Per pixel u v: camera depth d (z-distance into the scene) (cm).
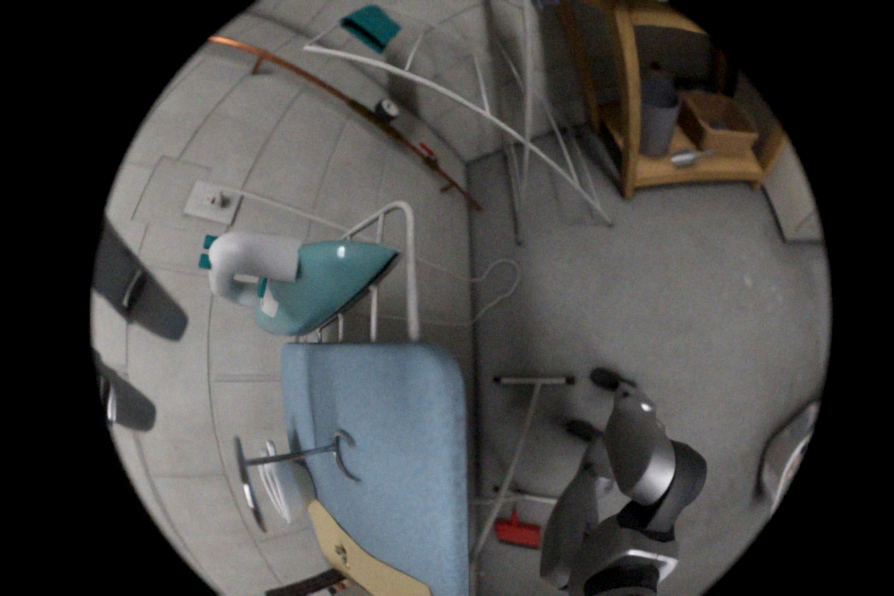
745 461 27.4
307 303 17.5
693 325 56.6
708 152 36.5
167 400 14.8
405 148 79.1
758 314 36.7
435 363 12.0
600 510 63.2
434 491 10.5
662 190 64.5
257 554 16.5
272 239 12.1
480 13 33.2
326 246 13.4
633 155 49.6
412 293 15.5
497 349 103.0
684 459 14.0
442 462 10.7
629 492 16.5
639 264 71.5
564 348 86.2
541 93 71.1
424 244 85.6
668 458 15.2
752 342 38.0
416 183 84.1
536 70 58.8
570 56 47.3
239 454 7.0
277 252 12.3
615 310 76.1
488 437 99.5
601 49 38.5
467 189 123.7
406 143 67.8
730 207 43.9
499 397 99.4
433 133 98.4
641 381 66.8
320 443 19.2
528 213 101.0
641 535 11.3
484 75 64.3
